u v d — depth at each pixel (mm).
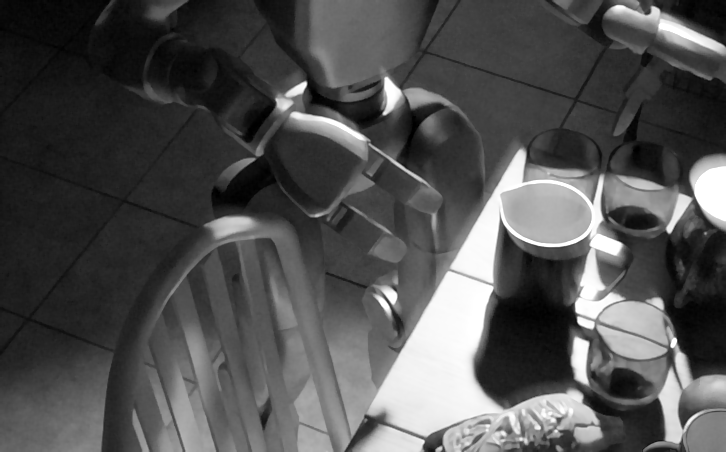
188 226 2898
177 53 1652
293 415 2195
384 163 1596
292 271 1803
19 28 3242
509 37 3290
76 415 2606
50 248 2847
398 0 1808
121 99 3114
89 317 2745
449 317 1734
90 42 1726
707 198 1689
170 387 1659
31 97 3107
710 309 1758
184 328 1668
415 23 1858
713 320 1747
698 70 1859
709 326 1741
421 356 1696
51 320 2737
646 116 3148
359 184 1984
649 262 1800
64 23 3258
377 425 1633
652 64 1909
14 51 3194
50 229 2878
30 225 2882
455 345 1708
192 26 3270
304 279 1815
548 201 1730
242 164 1981
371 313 2299
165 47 1665
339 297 2800
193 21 3280
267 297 1972
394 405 1651
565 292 1704
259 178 1944
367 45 1831
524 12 3347
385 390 1664
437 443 1615
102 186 2955
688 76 3233
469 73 3210
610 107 3161
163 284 1601
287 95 1967
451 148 2032
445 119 2038
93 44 1719
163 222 2902
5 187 2943
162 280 1603
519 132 3102
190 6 3312
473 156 2057
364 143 1584
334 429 1971
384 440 1621
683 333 1733
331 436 1984
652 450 1532
